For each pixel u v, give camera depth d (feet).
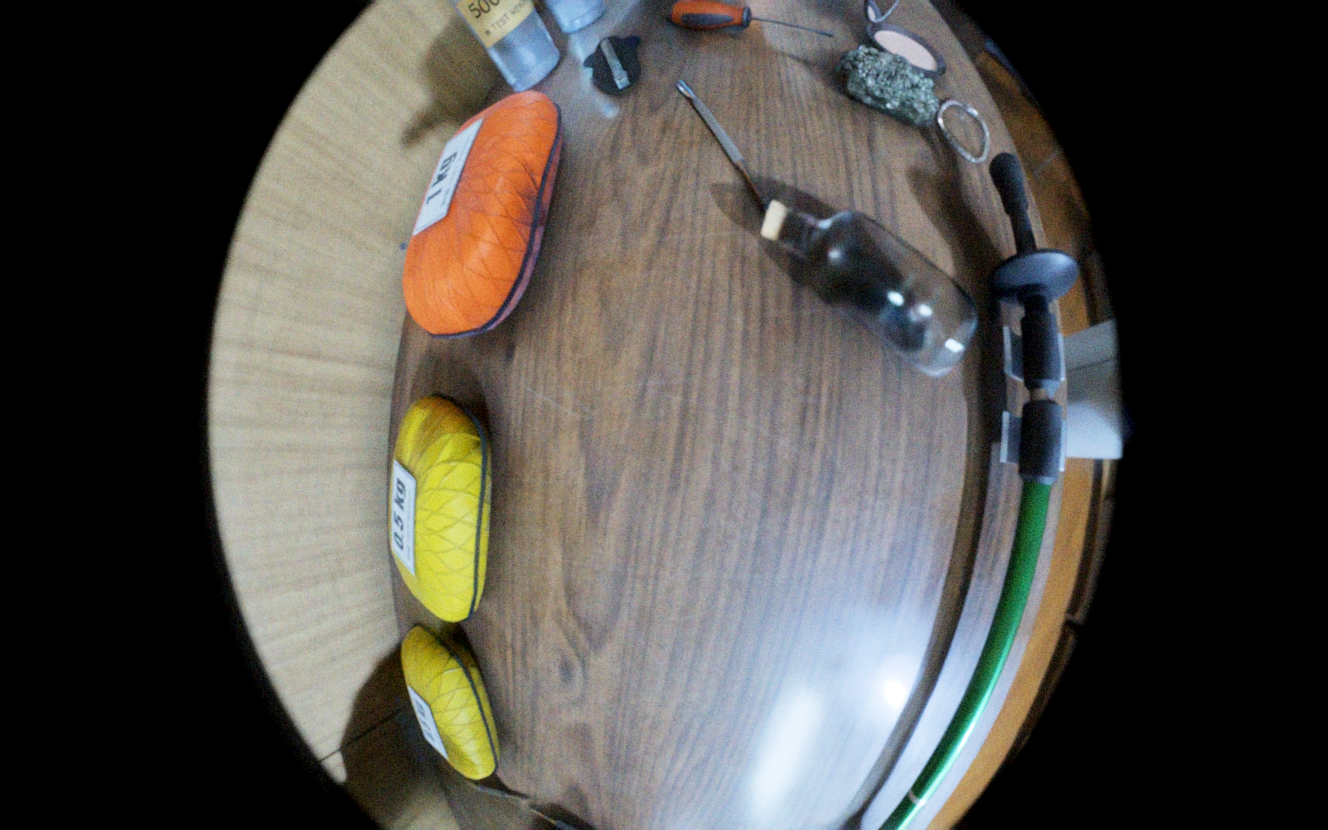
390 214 0.562
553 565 0.488
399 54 0.349
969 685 0.219
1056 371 0.182
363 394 0.591
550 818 0.453
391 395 0.693
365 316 0.564
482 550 0.479
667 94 0.501
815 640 0.367
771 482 0.407
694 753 0.394
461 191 0.374
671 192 0.477
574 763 0.453
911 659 0.313
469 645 0.544
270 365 0.293
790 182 0.423
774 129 0.435
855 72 0.326
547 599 0.488
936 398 0.343
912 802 0.191
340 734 0.306
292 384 0.362
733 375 0.431
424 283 0.406
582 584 0.471
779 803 0.334
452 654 0.471
